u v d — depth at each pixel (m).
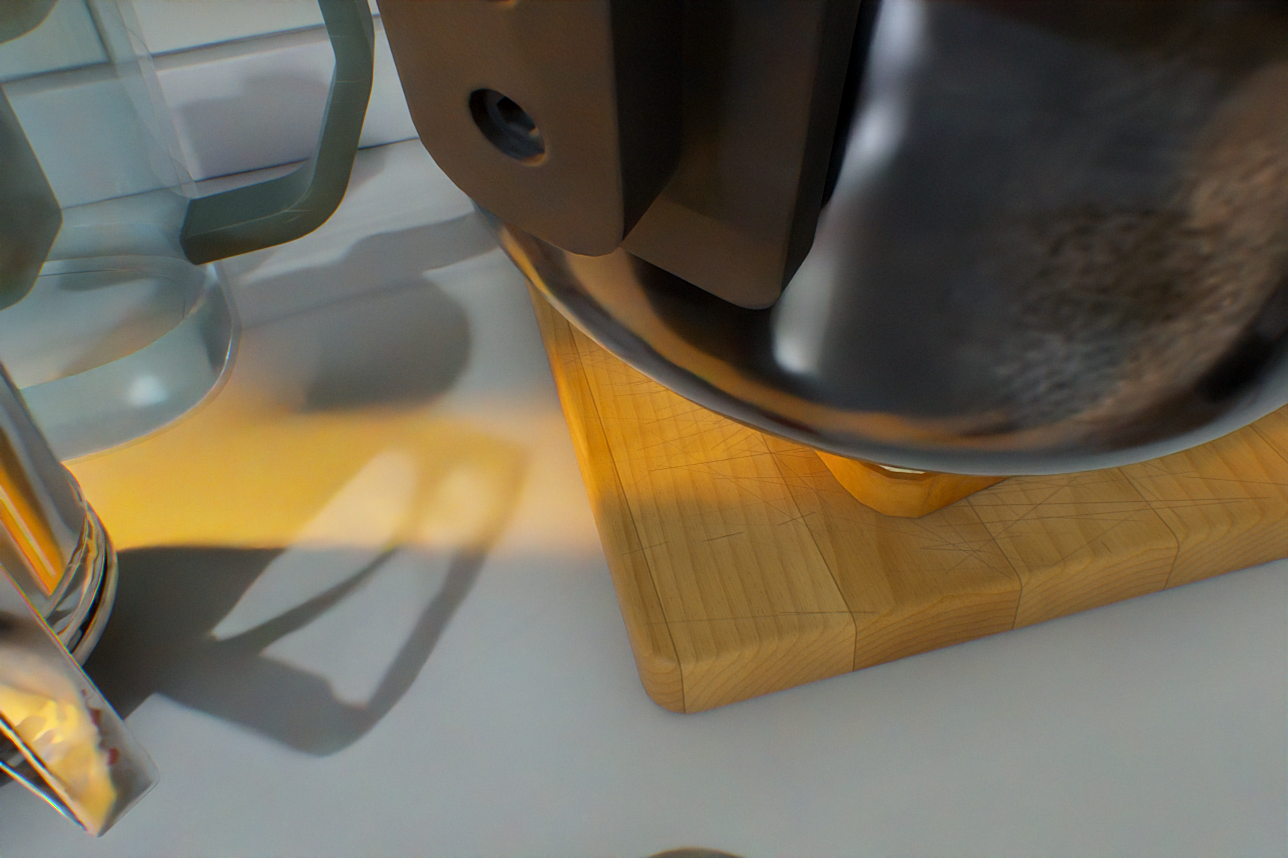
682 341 0.094
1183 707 0.251
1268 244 0.079
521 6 0.054
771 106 0.061
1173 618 0.270
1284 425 0.292
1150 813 0.232
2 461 0.225
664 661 0.245
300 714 0.263
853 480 0.275
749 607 0.254
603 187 0.063
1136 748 0.244
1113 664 0.261
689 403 0.312
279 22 0.458
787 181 0.065
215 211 0.337
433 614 0.284
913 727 0.251
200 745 0.258
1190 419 0.094
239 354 0.375
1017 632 0.269
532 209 0.070
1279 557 0.279
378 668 0.272
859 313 0.085
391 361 0.367
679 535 0.273
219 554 0.304
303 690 0.268
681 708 0.253
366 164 0.476
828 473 0.287
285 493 0.321
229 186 0.468
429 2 0.058
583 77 0.056
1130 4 0.062
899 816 0.235
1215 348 0.086
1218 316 0.083
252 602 0.290
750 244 0.072
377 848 0.236
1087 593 0.266
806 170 0.065
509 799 0.243
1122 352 0.085
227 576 0.298
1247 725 0.247
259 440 0.340
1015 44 0.065
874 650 0.257
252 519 0.314
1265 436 0.289
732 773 0.244
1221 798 0.234
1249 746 0.243
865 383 0.090
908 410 0.092
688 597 0.258
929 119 0.071
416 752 0.253
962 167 0.074
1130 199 0.074
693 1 0.058
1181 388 0.089
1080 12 0.063
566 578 0.290
